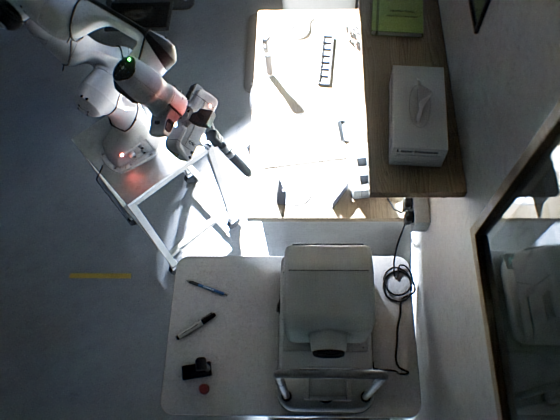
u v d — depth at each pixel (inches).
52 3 49.39
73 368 89.75
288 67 79.98
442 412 52.33
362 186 67.64
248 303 62.21
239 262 64.55
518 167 31.09
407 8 52.39
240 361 59.27
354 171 68.67
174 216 101.93
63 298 95.36
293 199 69.83
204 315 61.76
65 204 103.98
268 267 64.13
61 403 87.28
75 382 88.71
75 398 87.56
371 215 68.46
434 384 55.72
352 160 69.43
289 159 72.47
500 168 36.19
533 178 30.37
